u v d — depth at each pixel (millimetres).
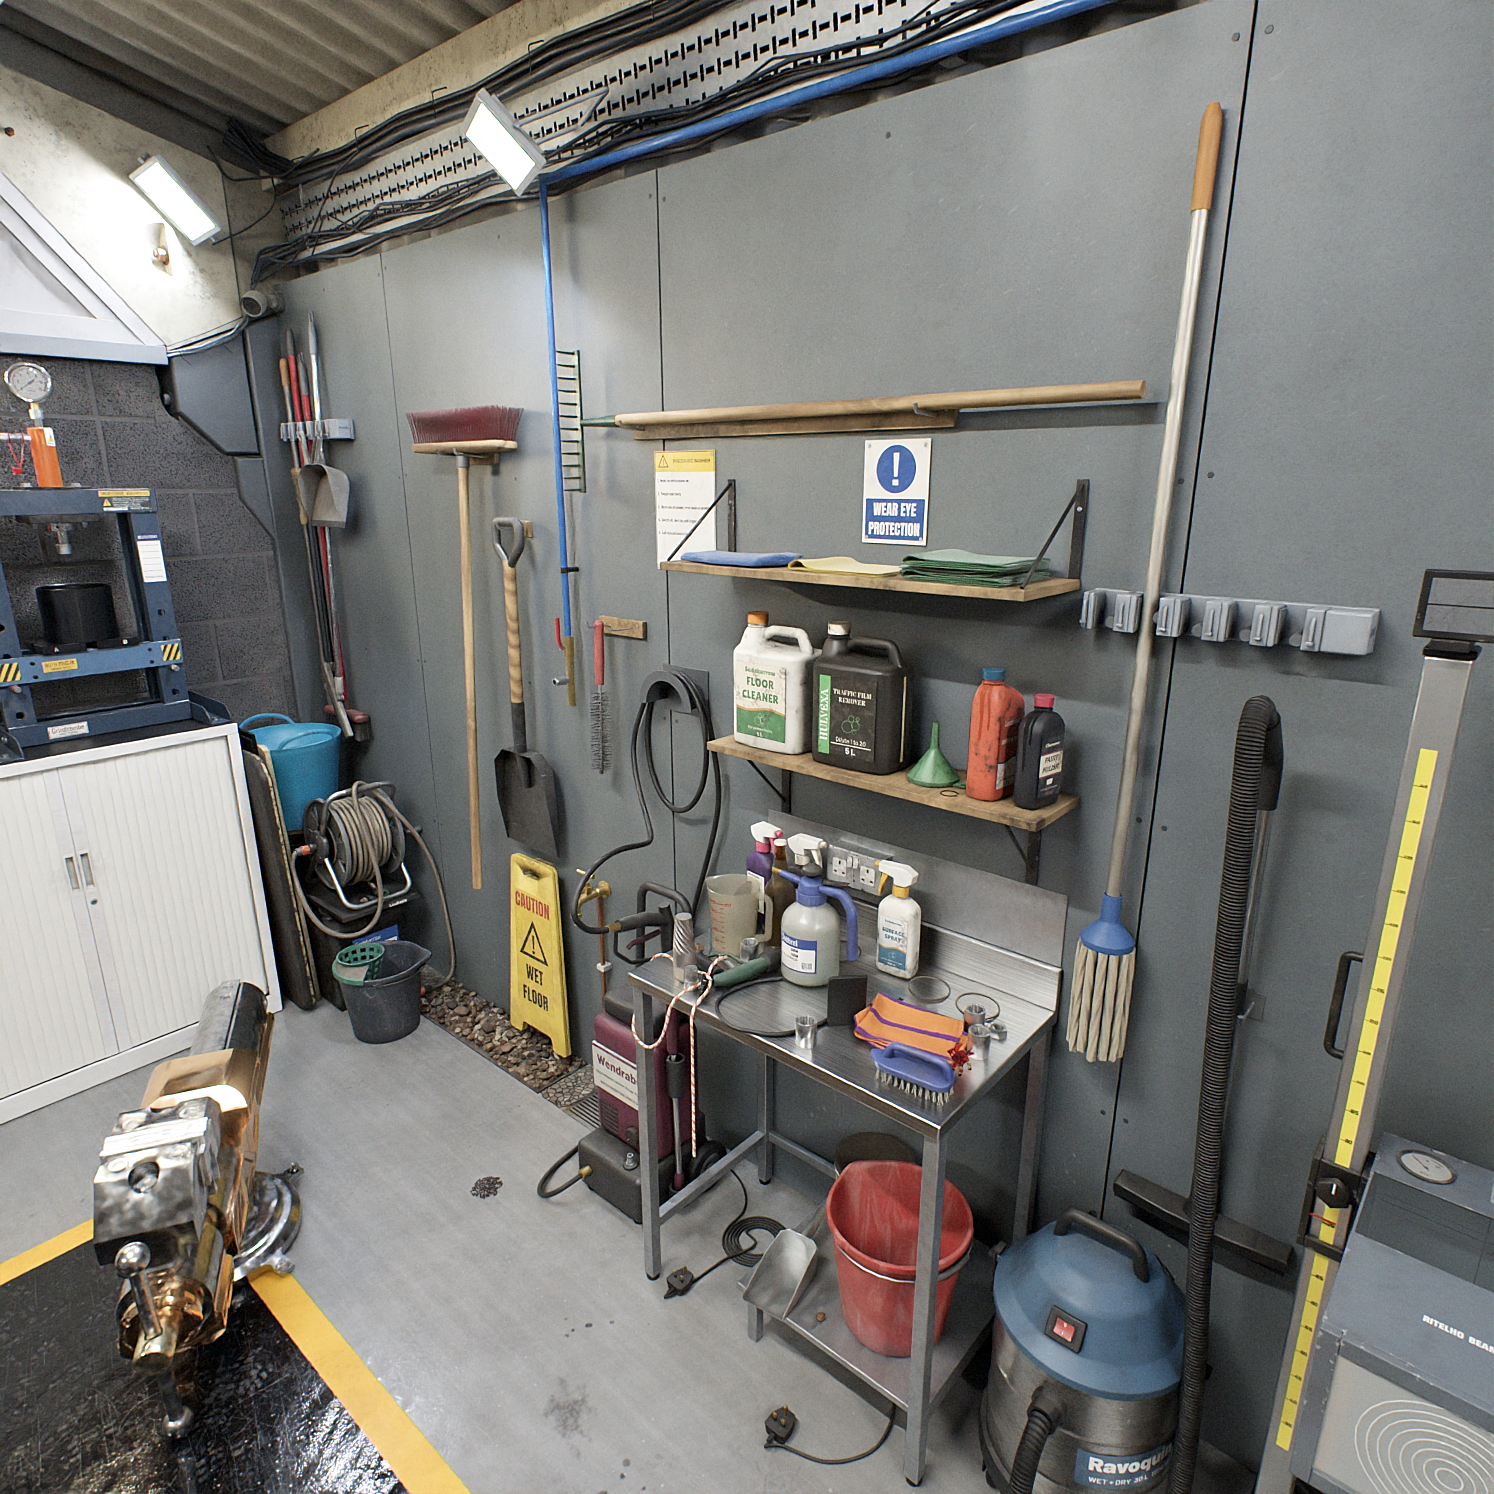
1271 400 1405
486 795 3119
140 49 2816
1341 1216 1402
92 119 2874
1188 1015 1692
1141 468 1547
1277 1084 1614
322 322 3166
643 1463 1816
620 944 2798
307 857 3841
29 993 2777
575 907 1970
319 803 3289
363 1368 2012
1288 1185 1639
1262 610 1419
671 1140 2402
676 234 2086
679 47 2007
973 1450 1839
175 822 2993
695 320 2102
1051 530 1669
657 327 2180
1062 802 1700
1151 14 1505
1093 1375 1528
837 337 1872
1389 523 1342
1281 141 1330
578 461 2379
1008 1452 1685
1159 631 1525
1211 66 1366
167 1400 1828
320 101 2954
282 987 3433
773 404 1946
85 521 2781
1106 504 1597
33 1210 2449
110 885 2886
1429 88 1216
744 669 2015
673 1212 2237
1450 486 1288
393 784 3352
